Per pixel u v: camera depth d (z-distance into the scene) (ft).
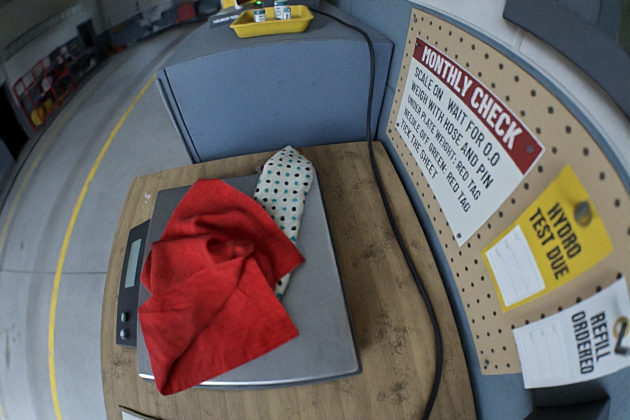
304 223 1.068
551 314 0.440
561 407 0.261
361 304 1.075
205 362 0.709
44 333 2.542
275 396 0.821
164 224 1.049
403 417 0.746
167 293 0.819
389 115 1.648
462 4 0.619
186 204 1.088
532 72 0.455
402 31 1.154
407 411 0.762
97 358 2.746
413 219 1.347
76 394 2.012
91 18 12.317
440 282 1.125
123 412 0.614
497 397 0.645
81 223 4.574
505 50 0.530
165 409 0.705
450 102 0.868
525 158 0.544
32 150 7.609
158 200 1.134
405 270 1.170
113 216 4.748
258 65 1.266
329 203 1.405
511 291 0.574
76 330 2.948
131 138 6.600
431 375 0.855
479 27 0.599
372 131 1.876
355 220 1.341
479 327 0.818
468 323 0.974
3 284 2.622
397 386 0.840
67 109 10.068
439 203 1.107
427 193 1.226
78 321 3.086
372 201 1.417
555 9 0.207
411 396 0.805
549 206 0.423
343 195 1.439
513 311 0.624
